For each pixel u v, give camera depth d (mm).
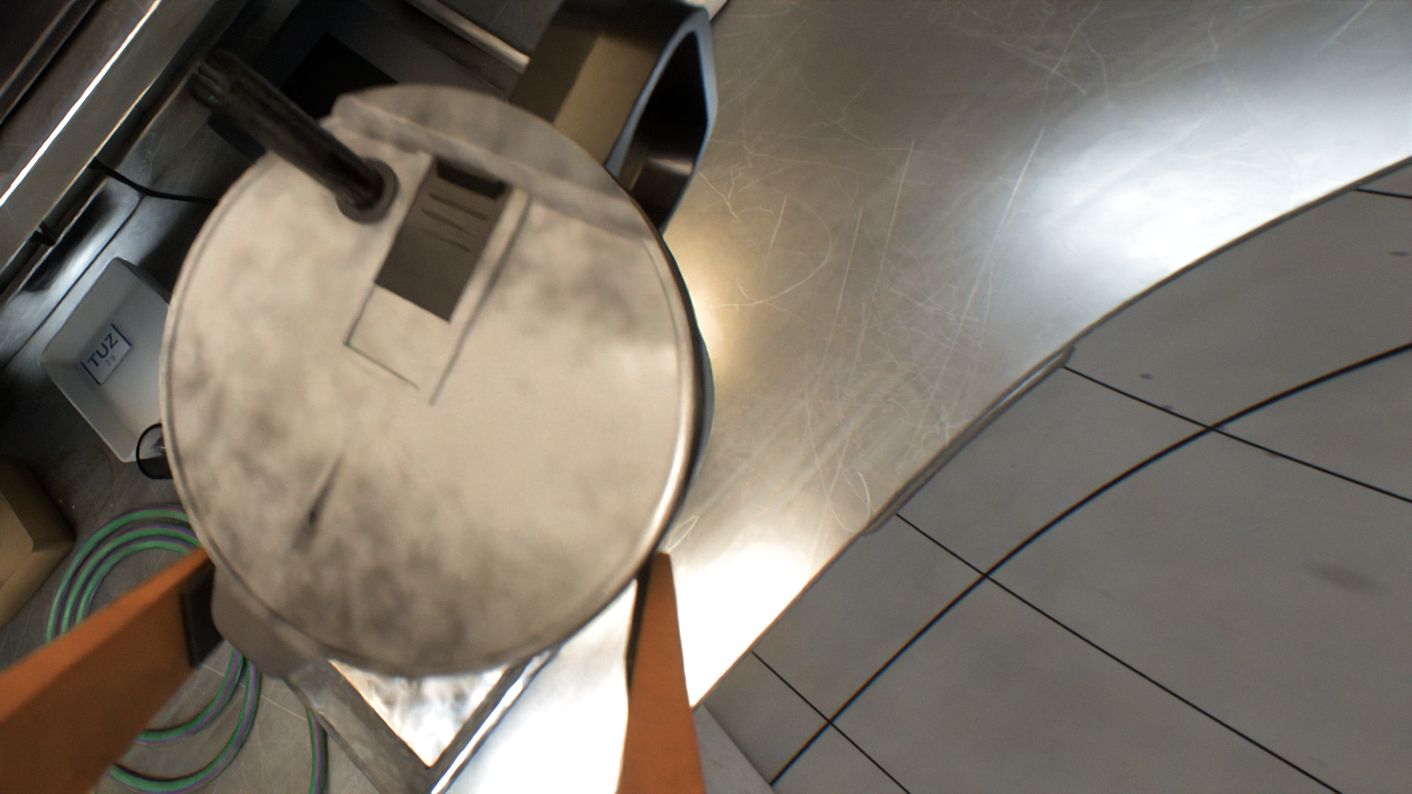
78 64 395
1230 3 534
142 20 385
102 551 739
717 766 1245
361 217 146
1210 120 521
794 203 586
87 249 825
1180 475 1165
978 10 572
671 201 220
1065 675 1155
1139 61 537
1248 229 505
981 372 521
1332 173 504
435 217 139
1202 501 1156
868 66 589
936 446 520
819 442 545
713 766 1247
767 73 616
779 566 537
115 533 750
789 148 597
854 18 600
